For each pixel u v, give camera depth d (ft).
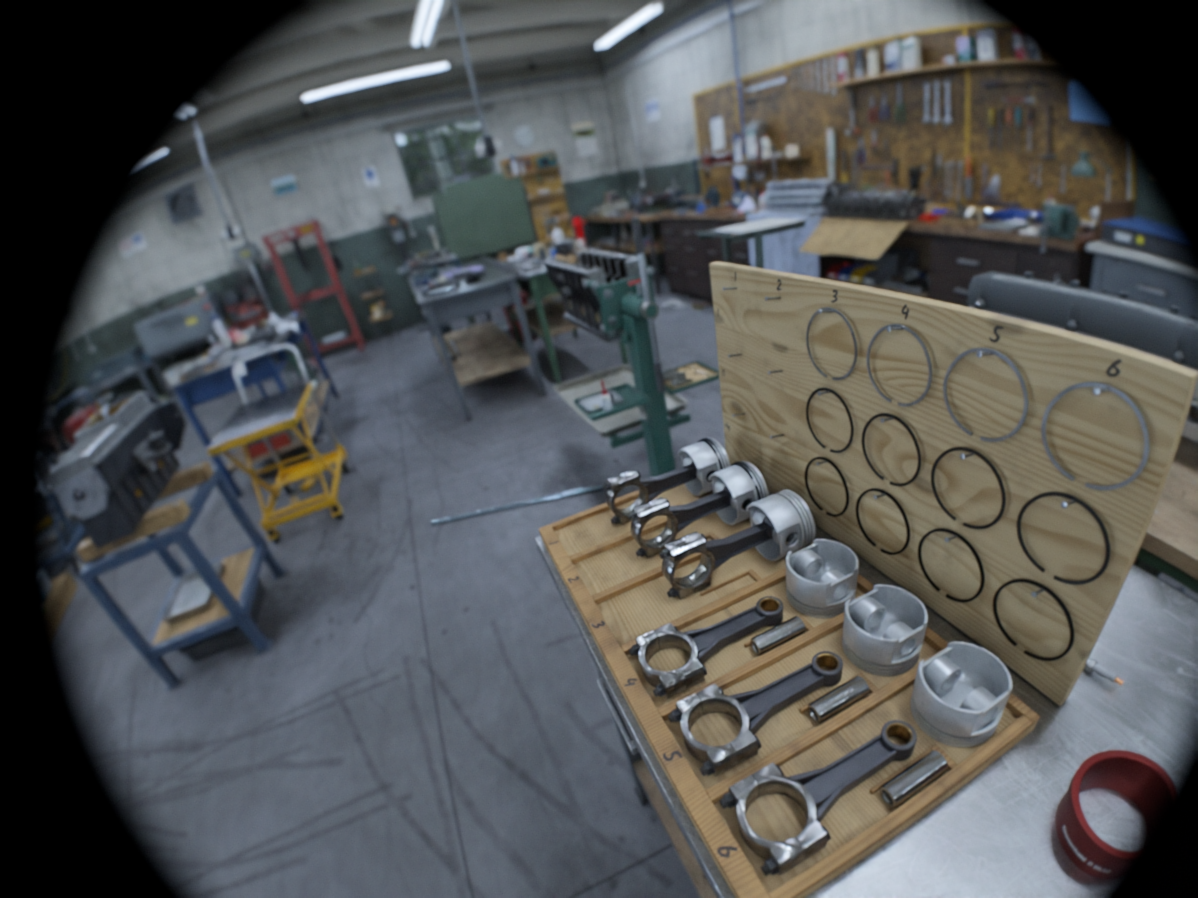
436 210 15.996
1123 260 6.144
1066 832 1.268
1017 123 8.319
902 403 1.839
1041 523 1.506
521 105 21.129
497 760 4.929
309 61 13.787
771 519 2.278
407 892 3.971
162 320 17.444
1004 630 1.745
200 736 5.599
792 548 2.358
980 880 1.278
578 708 5.290
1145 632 1.782
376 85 18.607
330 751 5.251
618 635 2.215
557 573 2.701
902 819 1.397
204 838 4.472
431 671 6.014
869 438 2.093
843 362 2.070
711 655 2.018
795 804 1.526
